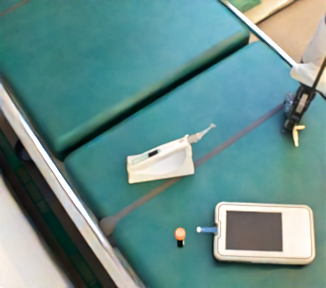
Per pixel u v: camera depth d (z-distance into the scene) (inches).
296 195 38.97
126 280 26.58
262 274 36.00
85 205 43.28
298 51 76.52
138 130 42.44
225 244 36.24
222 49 46.93
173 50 46.56
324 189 39.11
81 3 50.12
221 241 36.35
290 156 40.68
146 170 39.60
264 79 44.57
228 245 36.20
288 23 79.45
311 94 37.61
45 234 63.45
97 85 44.92
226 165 40.52
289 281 35.64
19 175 67.73
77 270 60.96
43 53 47.05
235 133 41.94
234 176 40.01
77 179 40.67
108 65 45.99
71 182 44.41
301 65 35.30
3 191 40.33
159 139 41.94
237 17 51.44
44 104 44.14
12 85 45.72
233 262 36.56
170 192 39.55
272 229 36.64
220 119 42.67
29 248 30.50
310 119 42.34
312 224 36.73
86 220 28.38
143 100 44.80
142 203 39.15
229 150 41.18
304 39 77.69
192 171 39.95
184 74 45.90
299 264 36.23
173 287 35.82
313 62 35.45
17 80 45.63
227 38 47.15
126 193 39.65
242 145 41.36
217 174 40.15
